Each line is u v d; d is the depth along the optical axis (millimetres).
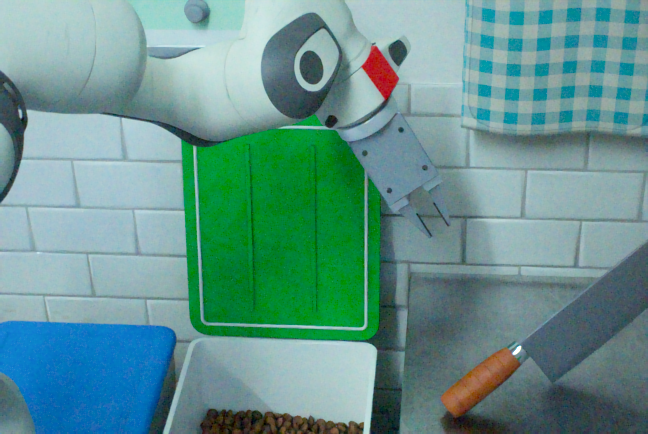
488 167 1655
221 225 1660
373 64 1283
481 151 1641
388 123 1320
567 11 1458
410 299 1703
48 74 978
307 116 1213
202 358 1725
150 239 1770
